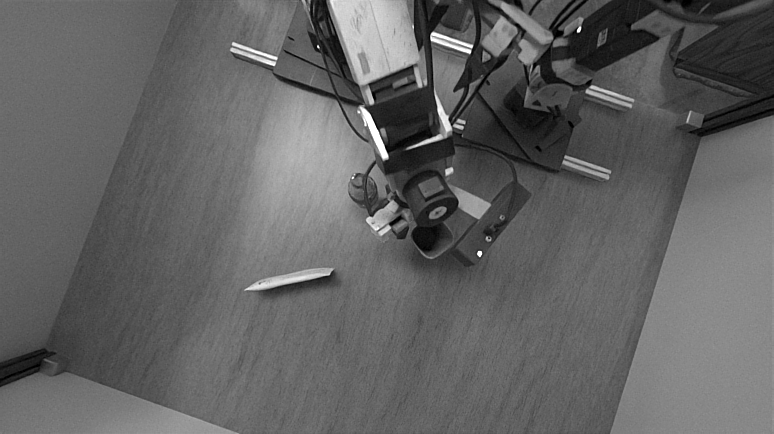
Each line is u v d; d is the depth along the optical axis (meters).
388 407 0.611
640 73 1.473
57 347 0.616
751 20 1.147
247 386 0.612
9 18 0.412
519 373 0.613
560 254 0.623
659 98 1.468
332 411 0.610
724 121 0.567
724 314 0.488
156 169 0.630
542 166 0.630
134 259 0.623
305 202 0.627
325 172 0.630
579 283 0.620
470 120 0.607
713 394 0.467
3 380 0.533
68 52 0.489
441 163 0.368
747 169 0.526
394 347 0.615
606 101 0.619
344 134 0.633
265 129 0.633
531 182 0.629
